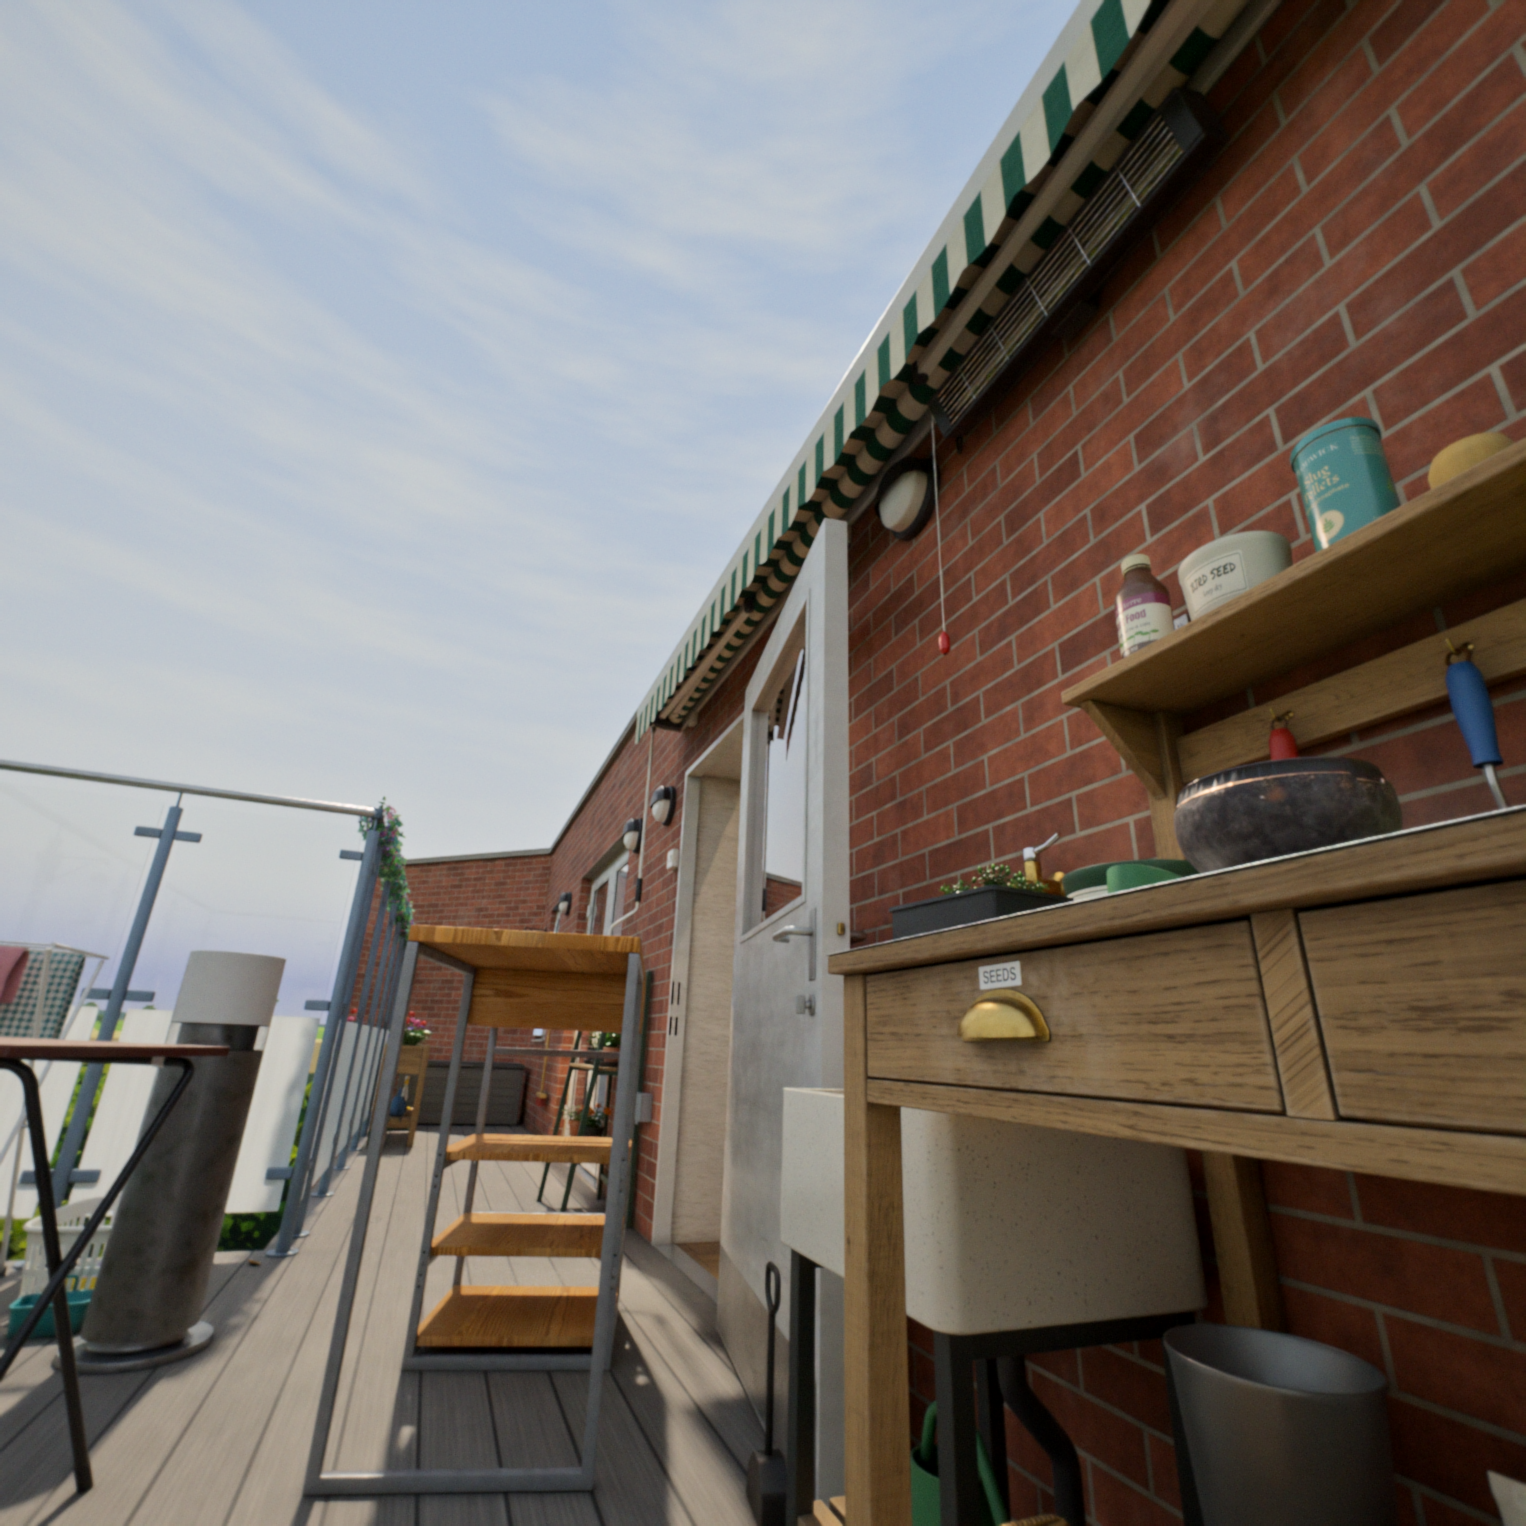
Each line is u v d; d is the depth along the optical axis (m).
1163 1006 0.476
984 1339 0.831
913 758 1.846
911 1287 0.856
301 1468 1.406
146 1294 1.847
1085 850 1.289
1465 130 0.915
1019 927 0.578
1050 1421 1.018
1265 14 1.209
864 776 2.063
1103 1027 0.515
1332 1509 0.638
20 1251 25.602
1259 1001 0.421
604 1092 6.429
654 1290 2.525
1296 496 1.040
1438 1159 0.336
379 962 4.976
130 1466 1.390
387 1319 2.167
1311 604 0.859
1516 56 0.877
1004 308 1.547
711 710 3.576
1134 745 1.105
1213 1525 0.695
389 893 4.804
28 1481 1.331
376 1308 2.251
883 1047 0.761
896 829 1.866
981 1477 0.893
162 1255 1.891
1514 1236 0.717
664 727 3.953
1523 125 0.860
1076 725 1.356
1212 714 1.105
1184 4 1.163
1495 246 0.866
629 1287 2.545
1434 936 0.351
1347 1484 0.642
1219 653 0.968
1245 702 1.060
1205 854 0.481
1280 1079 0.407
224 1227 29.352
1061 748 1.381
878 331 1.814
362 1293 2.377
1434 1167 0.337
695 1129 3.316
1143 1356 1.043
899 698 1.956
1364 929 0.378
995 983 0.622
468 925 9.019
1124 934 0.520
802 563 2.626
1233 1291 0.899
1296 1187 0.899
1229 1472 0.681
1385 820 0.435
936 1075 0.675
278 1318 2.140
